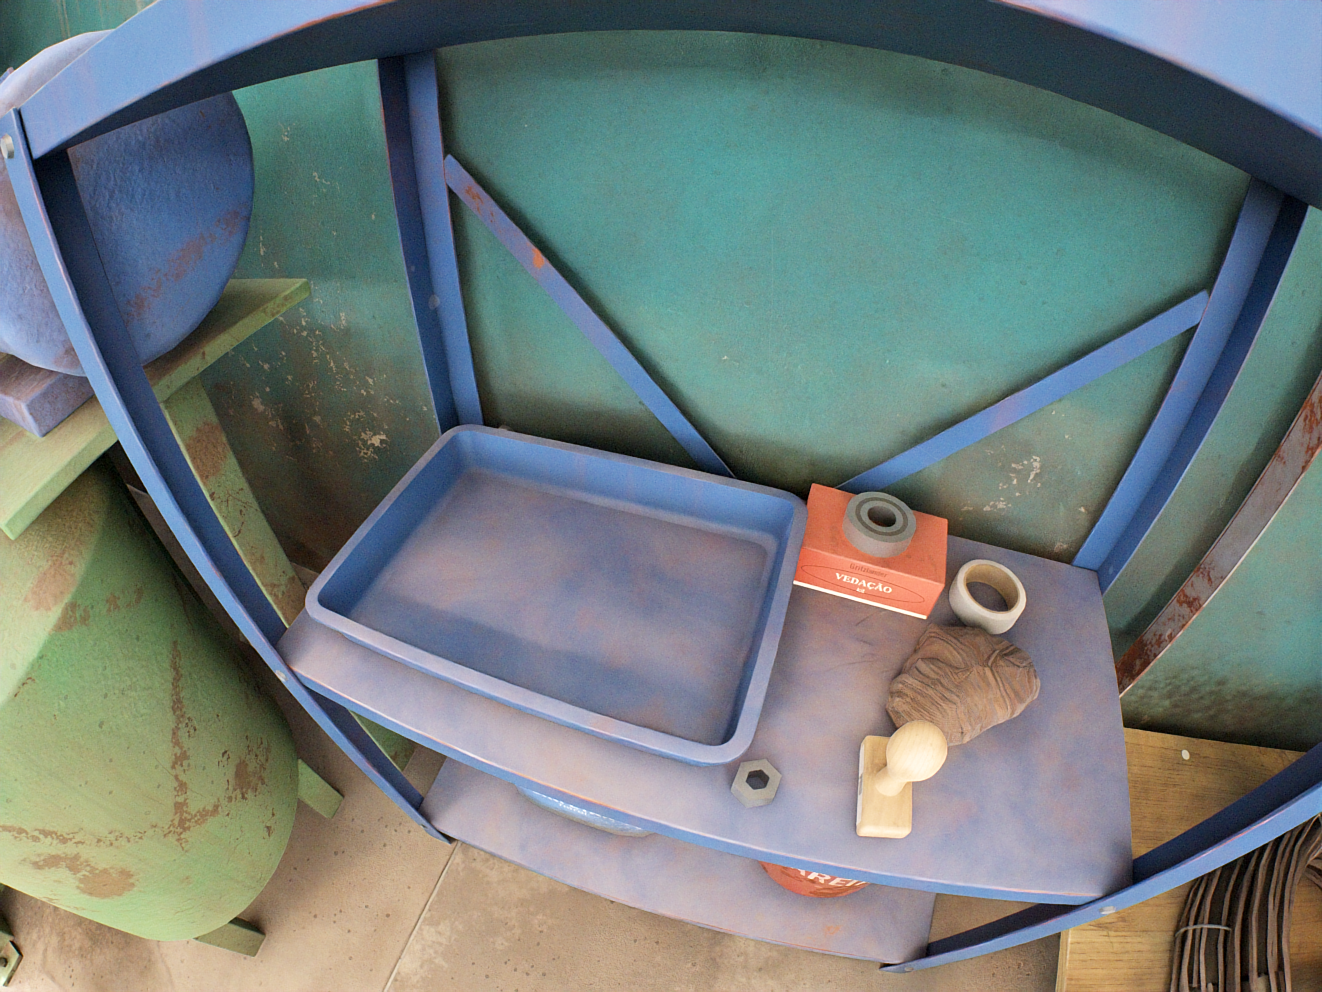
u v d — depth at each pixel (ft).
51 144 0.376
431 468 1.532
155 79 0.306
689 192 1.255
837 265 1.266
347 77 1.216
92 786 0.905
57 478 0.742
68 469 0.764
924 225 1.131
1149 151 0.809
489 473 1.669
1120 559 1.332
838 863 0.941
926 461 1.446
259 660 2.771
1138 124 0.784
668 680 1.216
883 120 1.007
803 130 1.079
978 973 1.723
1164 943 1.156
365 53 0.715
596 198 1.327
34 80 0.409
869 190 1.123
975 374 1.318
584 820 1.993
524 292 1.570
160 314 0.839
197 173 0.801
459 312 1.586
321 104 1.287
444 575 1.403
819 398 1.517
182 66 0.295
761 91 1.045
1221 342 0.927
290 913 1.837
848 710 1.181
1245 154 0.384
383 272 1.653
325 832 2.146
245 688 1.712
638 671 1.231
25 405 0.746
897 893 1.831
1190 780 1.578
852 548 1.340
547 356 1.696
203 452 1.195
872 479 1.539
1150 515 1.211
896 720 1.123
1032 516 1.514
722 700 1.183
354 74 1.207
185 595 1.513
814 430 1.586
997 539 1.609
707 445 1.641
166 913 1.167
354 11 0.258
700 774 1.083
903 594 1.322
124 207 0.679
